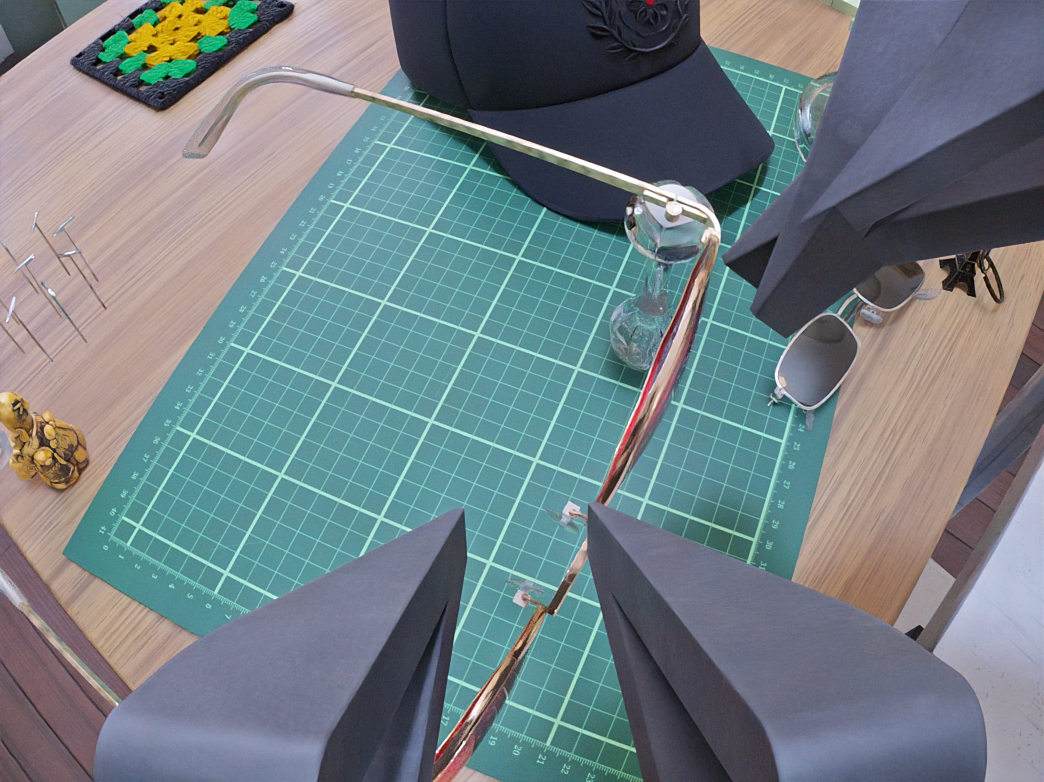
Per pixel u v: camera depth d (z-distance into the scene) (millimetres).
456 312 391
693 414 362
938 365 376
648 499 342
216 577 325
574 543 333
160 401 368
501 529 336
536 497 343
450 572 116
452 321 388
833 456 353
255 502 342
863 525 336
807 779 54
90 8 1406
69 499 345
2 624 1051
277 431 360
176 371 376
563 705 299
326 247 412
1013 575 385
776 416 361
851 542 332
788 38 509
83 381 377
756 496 342
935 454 352
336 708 63
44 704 993
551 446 355
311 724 60
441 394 368
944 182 86
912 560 327
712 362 375
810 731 56
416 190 431
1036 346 1285
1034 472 417
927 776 54
